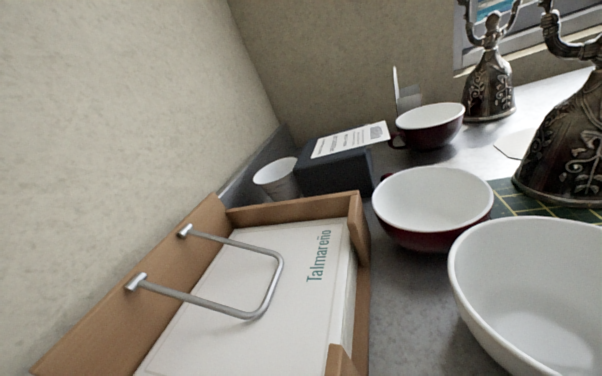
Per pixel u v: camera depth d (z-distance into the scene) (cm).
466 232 14.1
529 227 13.6
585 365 11.4
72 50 20.8
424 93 50.8
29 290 16.0
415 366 14.4
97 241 20.1
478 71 35.3
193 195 30.8
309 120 60.1
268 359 13.9
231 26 47.6
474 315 10.3
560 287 13.7
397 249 22.4
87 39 22.1
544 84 40.7
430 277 18.9
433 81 49.0
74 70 20.7
